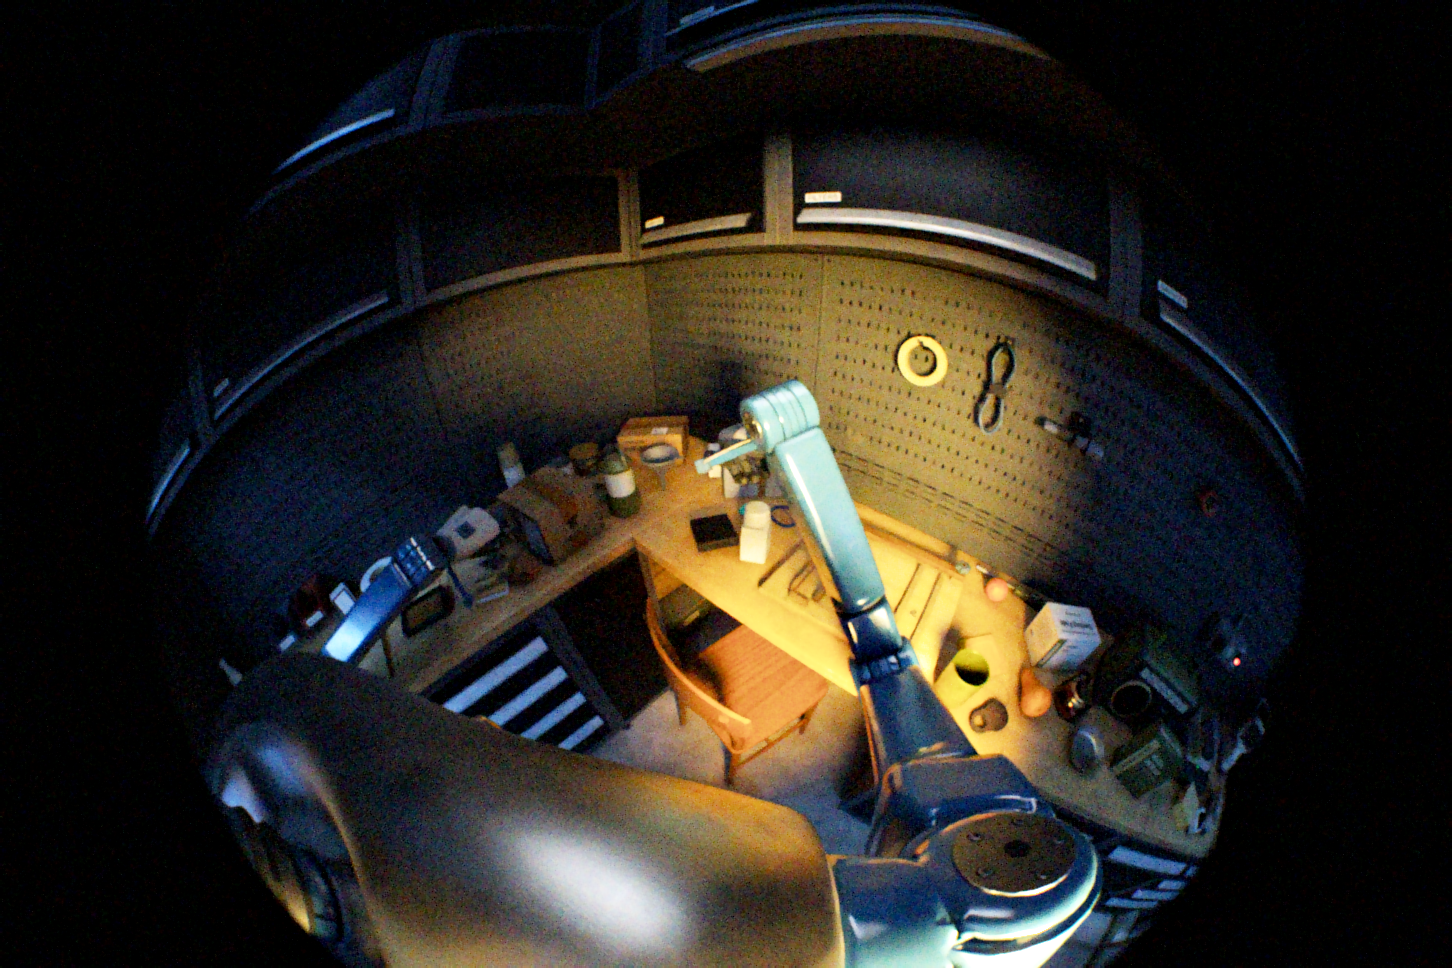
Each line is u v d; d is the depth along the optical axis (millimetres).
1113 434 439
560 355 1038
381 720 70
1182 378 235
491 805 57
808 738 1364
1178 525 352
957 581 752
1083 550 593
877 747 275
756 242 616
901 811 157
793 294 822
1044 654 539
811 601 741
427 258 454
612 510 993
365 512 711
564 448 1219
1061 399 506
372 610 408
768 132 415
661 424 1217
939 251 409
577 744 1152
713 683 1126
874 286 674
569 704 1008
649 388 1386
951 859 90
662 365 1311
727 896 52
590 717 1147
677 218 688
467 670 686
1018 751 440
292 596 523
